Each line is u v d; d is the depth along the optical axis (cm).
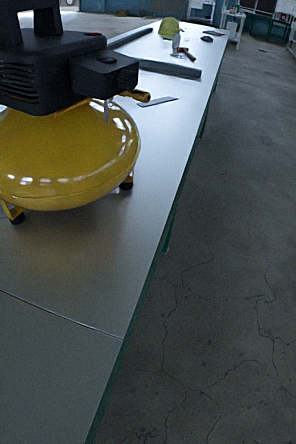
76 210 63.0
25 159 45.0
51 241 56.3
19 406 34.0
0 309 44.7
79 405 35.5
